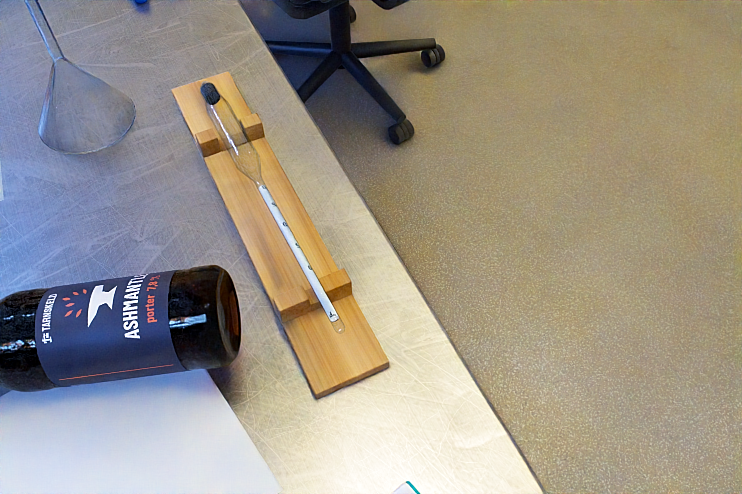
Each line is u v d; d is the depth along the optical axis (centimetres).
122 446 41.1
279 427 41.7
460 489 39.4
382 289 47.2
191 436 41.3
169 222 50.7
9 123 56.8
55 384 40.3
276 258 47.8
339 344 43.9
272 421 41.9
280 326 45.6
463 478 39.8
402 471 40.1
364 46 183.0
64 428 41.8
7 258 49.1
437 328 45.4
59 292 40.3
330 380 42.5
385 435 41.3
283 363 44.1
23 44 62.5
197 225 50.5
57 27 63.8
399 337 45.0
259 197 50.9
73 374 39.5
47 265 48.7
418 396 42.7
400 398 42.6
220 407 42.4
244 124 53.0
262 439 41.3
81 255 49.1
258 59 60.9
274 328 45.5
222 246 49.4
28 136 55.9
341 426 41.6
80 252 49.3
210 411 42.2
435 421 41.7
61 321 38.9
